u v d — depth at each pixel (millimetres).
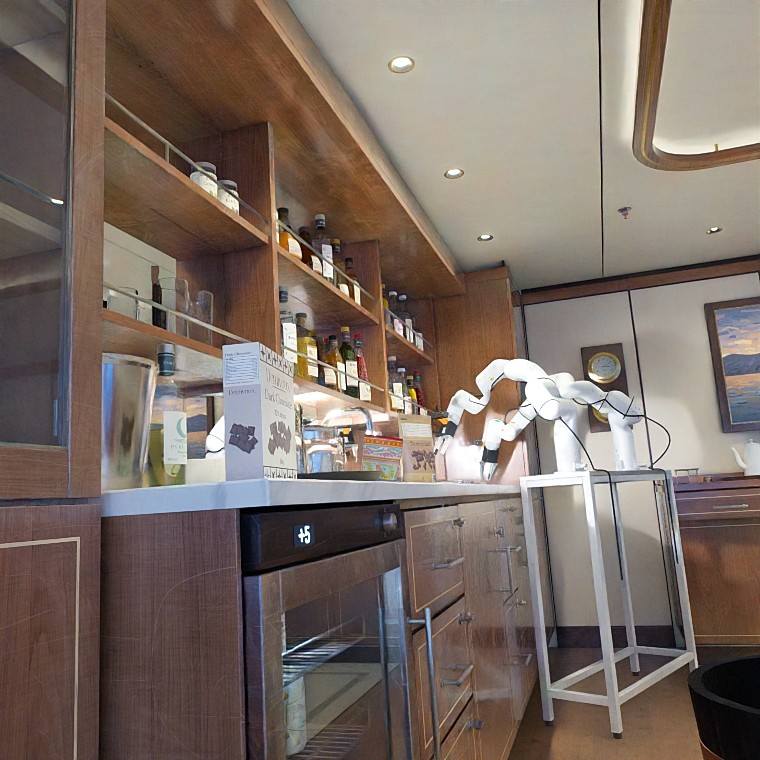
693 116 2425
